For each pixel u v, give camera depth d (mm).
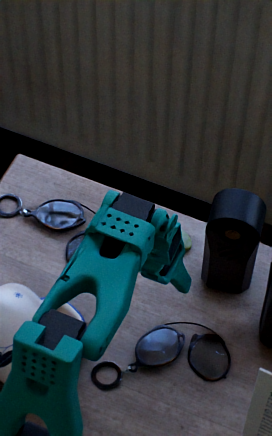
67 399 774
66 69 1751
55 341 765
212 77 1610
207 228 987
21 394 790
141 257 835
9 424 821
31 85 1828
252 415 853
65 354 749
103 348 783
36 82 1816
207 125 1710
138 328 1050
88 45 1667
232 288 1066
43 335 768
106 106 1777
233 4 1458
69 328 776
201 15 1511
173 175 1856
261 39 1497
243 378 1020
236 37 1516
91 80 1737
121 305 797
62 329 775
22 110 1905
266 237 2013
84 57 1705
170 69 1634
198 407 1002
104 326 781
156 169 1863
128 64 1663
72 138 1898
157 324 1053
